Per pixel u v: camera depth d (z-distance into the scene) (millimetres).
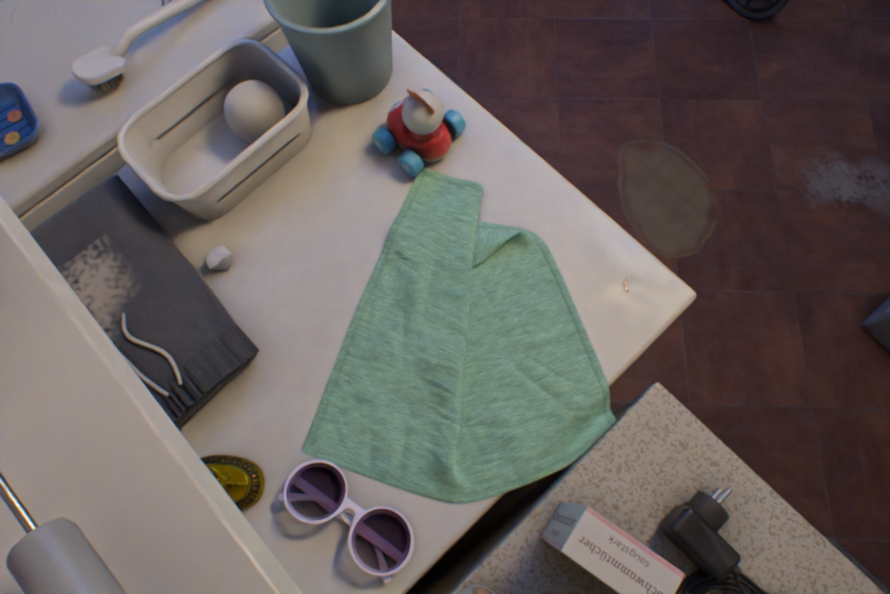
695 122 1656
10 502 163
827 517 1321
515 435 581
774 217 1556
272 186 680
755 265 1516
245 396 604
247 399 603
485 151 684
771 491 543
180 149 696
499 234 639
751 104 1668
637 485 549
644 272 630
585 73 1721
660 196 1587
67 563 153
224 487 537
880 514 1319
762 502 540
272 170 676
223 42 742
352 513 564
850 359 1431
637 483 549
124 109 715
